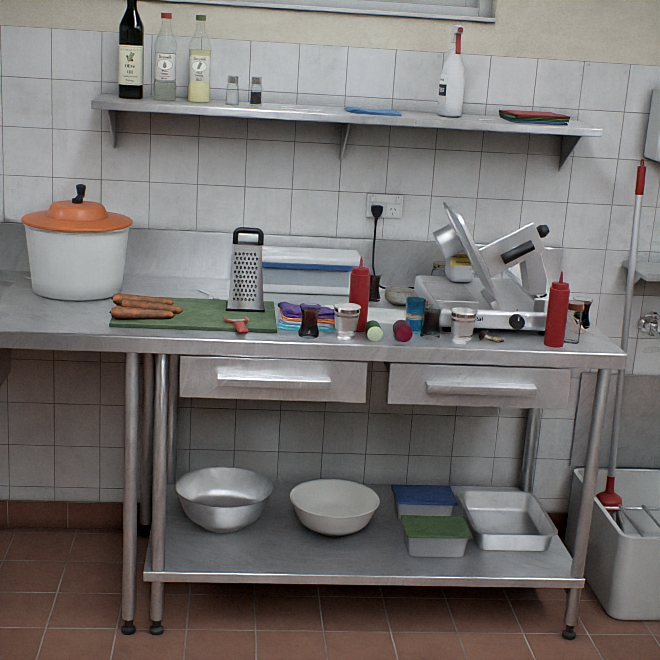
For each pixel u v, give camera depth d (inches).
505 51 135.63
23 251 137.03
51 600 130.24
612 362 118.45
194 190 137.27
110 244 124.78
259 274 123.02
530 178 140.30
